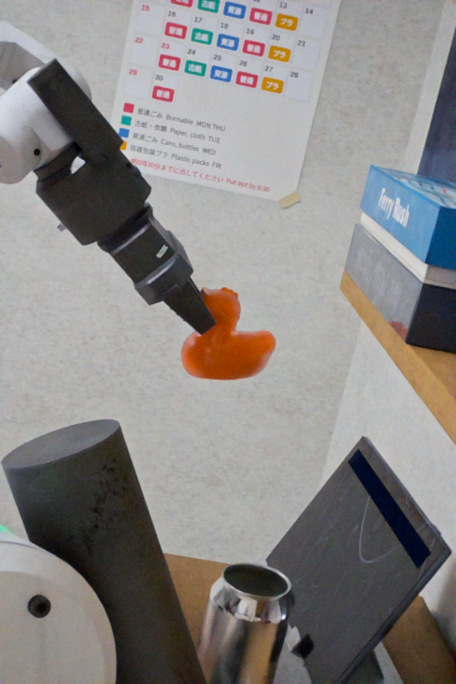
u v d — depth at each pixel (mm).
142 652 297
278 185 1670
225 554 1832
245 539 1827
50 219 1664
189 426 1767
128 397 1748
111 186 992
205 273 1701
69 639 243
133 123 1632
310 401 1768
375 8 1610
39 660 239
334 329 1738
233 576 882
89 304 1703
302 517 1058
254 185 1668
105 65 1608
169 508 1803
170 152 1647
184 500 1801
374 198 917
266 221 1685
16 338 1711
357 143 1661
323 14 1607
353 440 1639
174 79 1619
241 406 1763
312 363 1751
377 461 995
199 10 1595
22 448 308
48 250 1677
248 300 1717
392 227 828
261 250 1697
